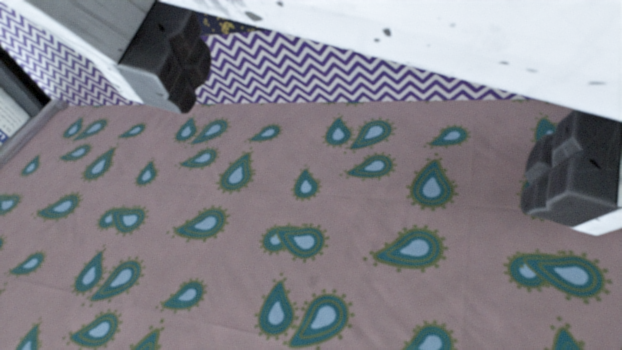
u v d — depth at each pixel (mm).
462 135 565
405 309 424
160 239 577
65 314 530
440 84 601
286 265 496
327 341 422
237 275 504
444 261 448
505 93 583
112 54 73
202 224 576
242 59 669
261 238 533
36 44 783
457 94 607
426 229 480
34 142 851
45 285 573
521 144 529
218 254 533
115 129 805
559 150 73
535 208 76
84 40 69
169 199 628
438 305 418
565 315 382
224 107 760
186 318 481
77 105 914
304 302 457
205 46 89
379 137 603
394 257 467
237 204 585
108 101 868
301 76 663
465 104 604
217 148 683
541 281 408
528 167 84
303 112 690
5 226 686
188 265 533
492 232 457
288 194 573
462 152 545
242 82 711
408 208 507
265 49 639
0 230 682
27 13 65
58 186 725
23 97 1956
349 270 470
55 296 555
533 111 562
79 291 550
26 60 832
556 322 380
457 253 451
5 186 767
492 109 584
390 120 622
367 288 450
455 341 391
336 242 500
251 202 580
